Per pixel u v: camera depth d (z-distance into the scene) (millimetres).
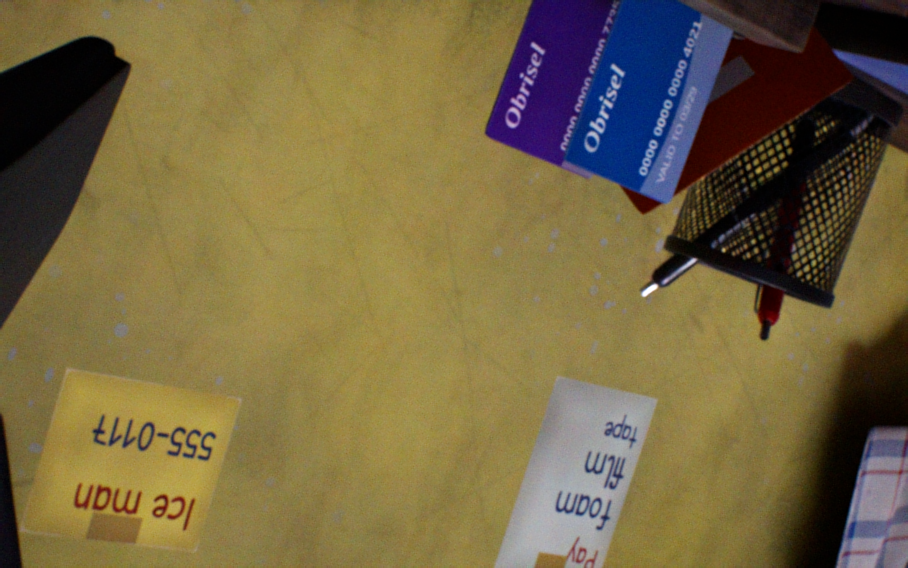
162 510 920
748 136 723
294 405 954
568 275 1043
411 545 1021
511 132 696
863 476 1183
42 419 872
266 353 937
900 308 1218
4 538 225
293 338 945
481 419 1030
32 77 108
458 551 1042
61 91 109
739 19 671
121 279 880
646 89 682
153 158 875
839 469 1219
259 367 937
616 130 678
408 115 954
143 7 854
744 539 1180
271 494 959
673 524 1139
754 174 968
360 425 982
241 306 922
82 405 881
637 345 1086
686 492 1139
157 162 877
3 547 225
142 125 868
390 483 1003
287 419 954
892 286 1208
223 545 949
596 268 1054
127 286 882
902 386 1237
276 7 895
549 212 1024
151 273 888
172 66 870
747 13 672
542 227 1023
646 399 1098
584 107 666
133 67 858
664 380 1106
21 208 109
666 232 1079
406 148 958
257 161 908
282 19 898
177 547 931
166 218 886
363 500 995
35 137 105
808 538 1217
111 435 894
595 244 1049
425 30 948
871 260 1190
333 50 919
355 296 961
